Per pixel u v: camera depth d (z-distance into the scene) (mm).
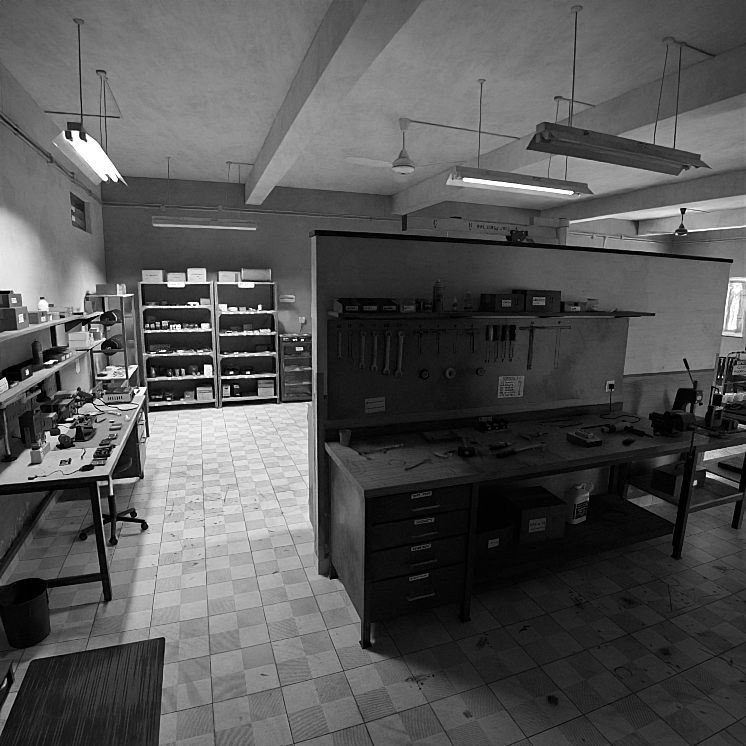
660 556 3193
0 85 2973
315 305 2701
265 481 4419
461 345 3030
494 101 3747
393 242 2770
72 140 2531
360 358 2807
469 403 3129
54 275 4163
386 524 2274
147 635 2398
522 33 2692
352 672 2203
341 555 2677
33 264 3617
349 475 2365
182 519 3654
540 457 2599
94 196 5943
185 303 7018
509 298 2881
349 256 2694
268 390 7273
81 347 4463
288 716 1952
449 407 3081
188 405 7160
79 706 1935
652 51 2807
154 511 3769
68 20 2528
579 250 3235
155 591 2763
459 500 2399
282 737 1851
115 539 3245
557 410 3393
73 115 4010
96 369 5727
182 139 4826
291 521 3670
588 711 1974
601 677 2161
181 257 6886
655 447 2801
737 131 4112
